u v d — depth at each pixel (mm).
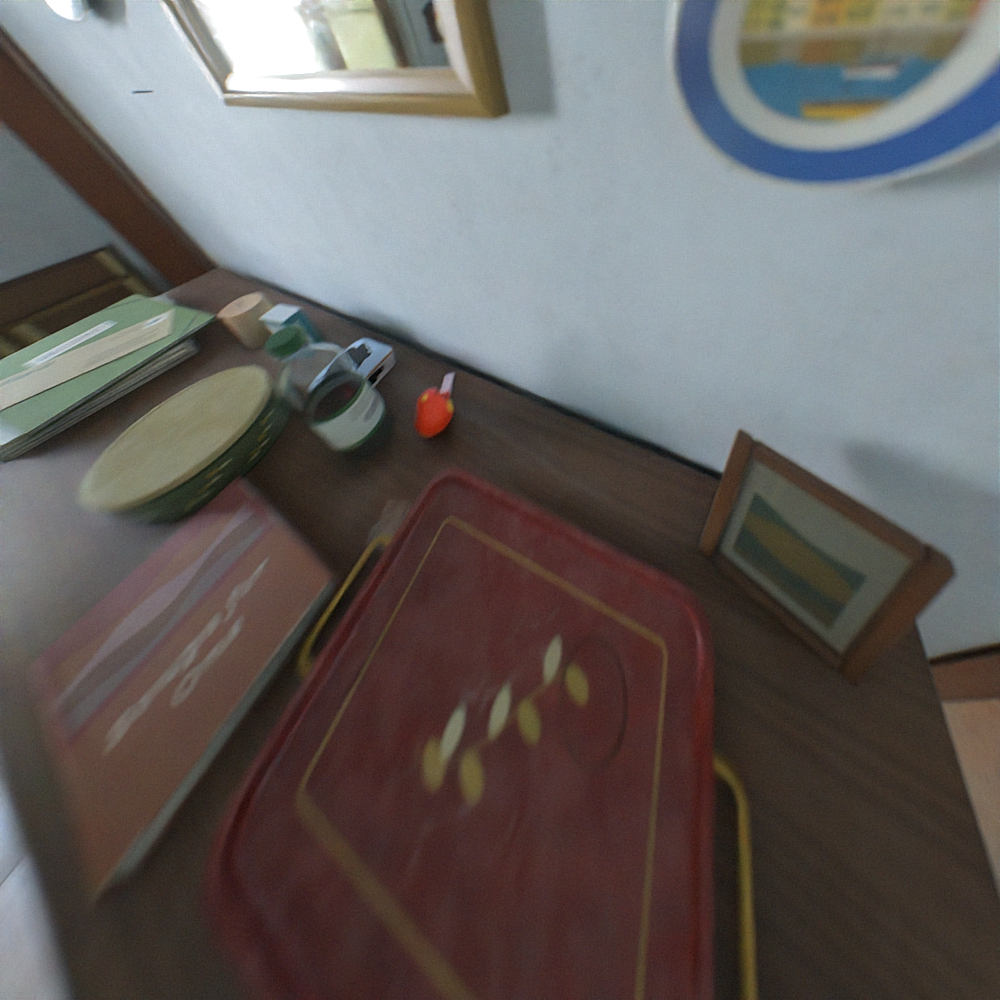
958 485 284
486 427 485
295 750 268
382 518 399
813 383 290
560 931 209
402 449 465
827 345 263
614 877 222
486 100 245
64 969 209
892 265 211
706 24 171
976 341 215
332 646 303
